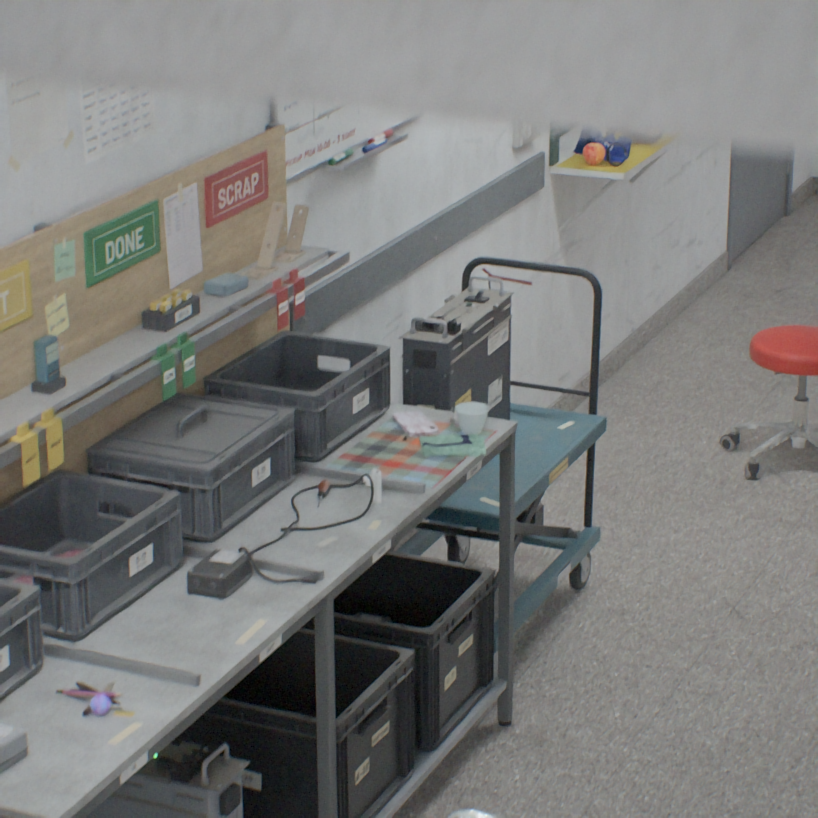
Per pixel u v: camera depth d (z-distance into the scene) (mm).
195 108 5097
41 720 3943
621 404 7889
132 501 4543
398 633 5147
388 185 6144
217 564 4457
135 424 4850
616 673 5911
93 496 4582
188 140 5087
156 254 4895
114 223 4702
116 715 3959
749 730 5611
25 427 4205
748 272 9436
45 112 4529
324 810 4673
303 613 4393
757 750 5513
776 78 727
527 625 6189
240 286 5090
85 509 4602
